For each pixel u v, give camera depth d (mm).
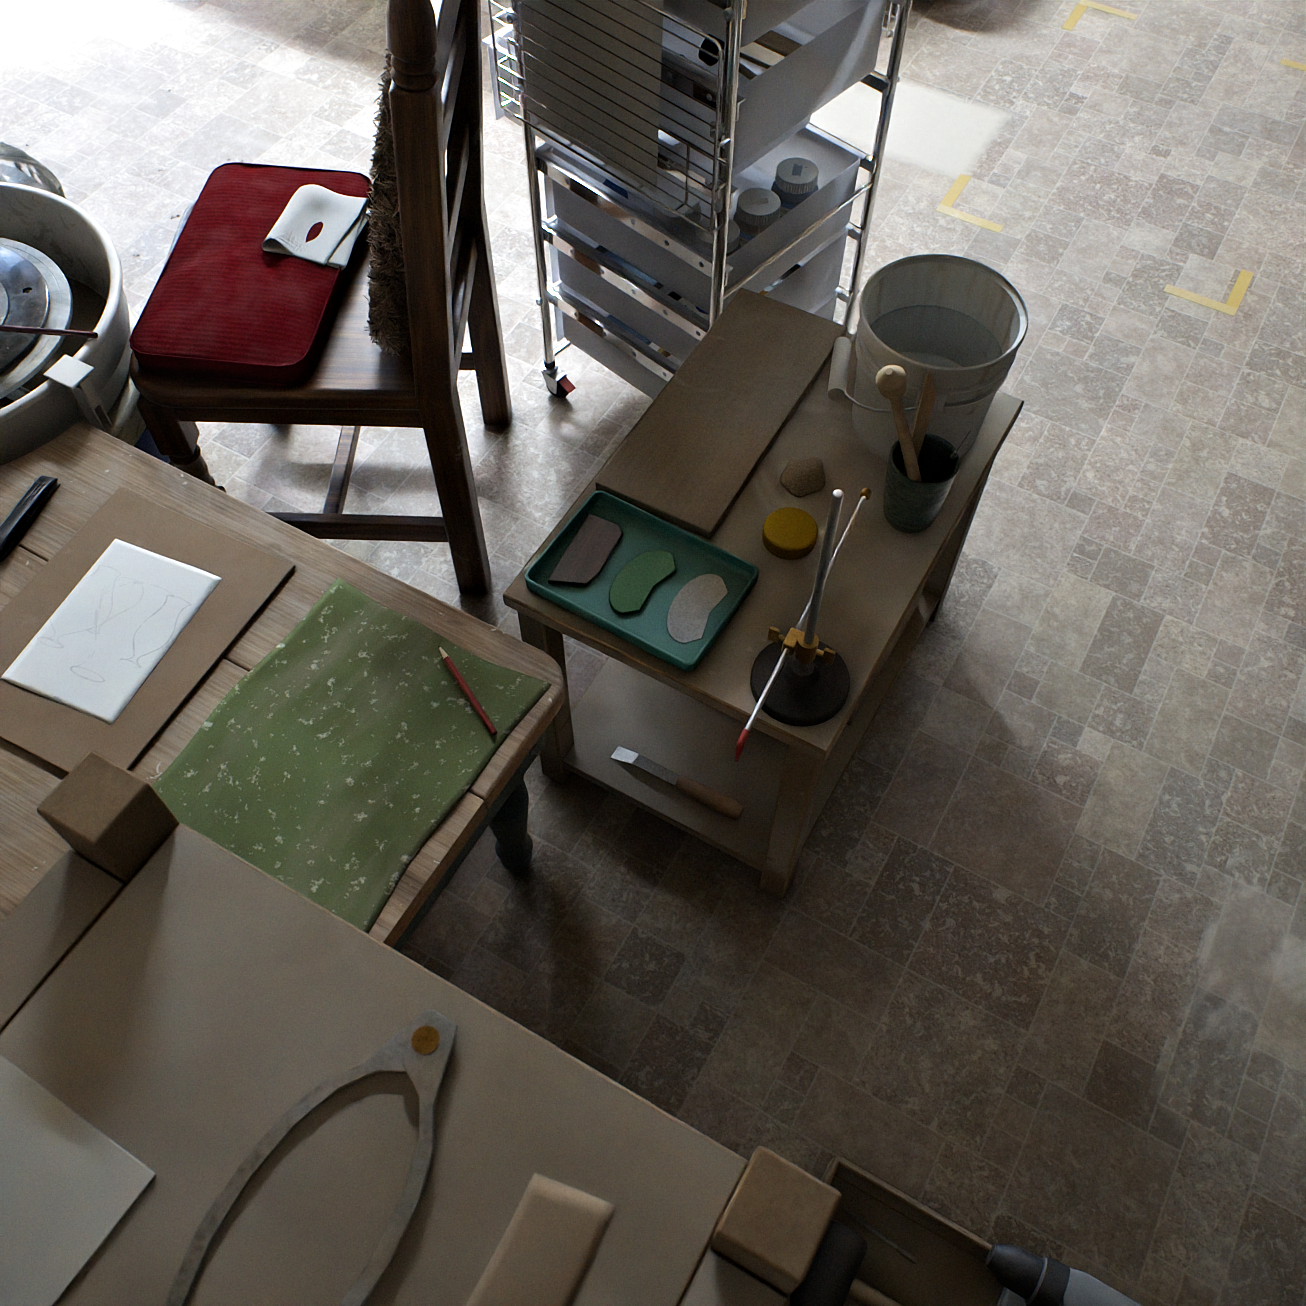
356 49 2824
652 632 1404
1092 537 2079
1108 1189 1530
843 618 1421
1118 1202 1522
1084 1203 1521
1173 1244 1497
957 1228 1442
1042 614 1994
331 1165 494
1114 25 2894
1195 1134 1565
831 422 1584
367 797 1282
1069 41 2858
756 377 1604
